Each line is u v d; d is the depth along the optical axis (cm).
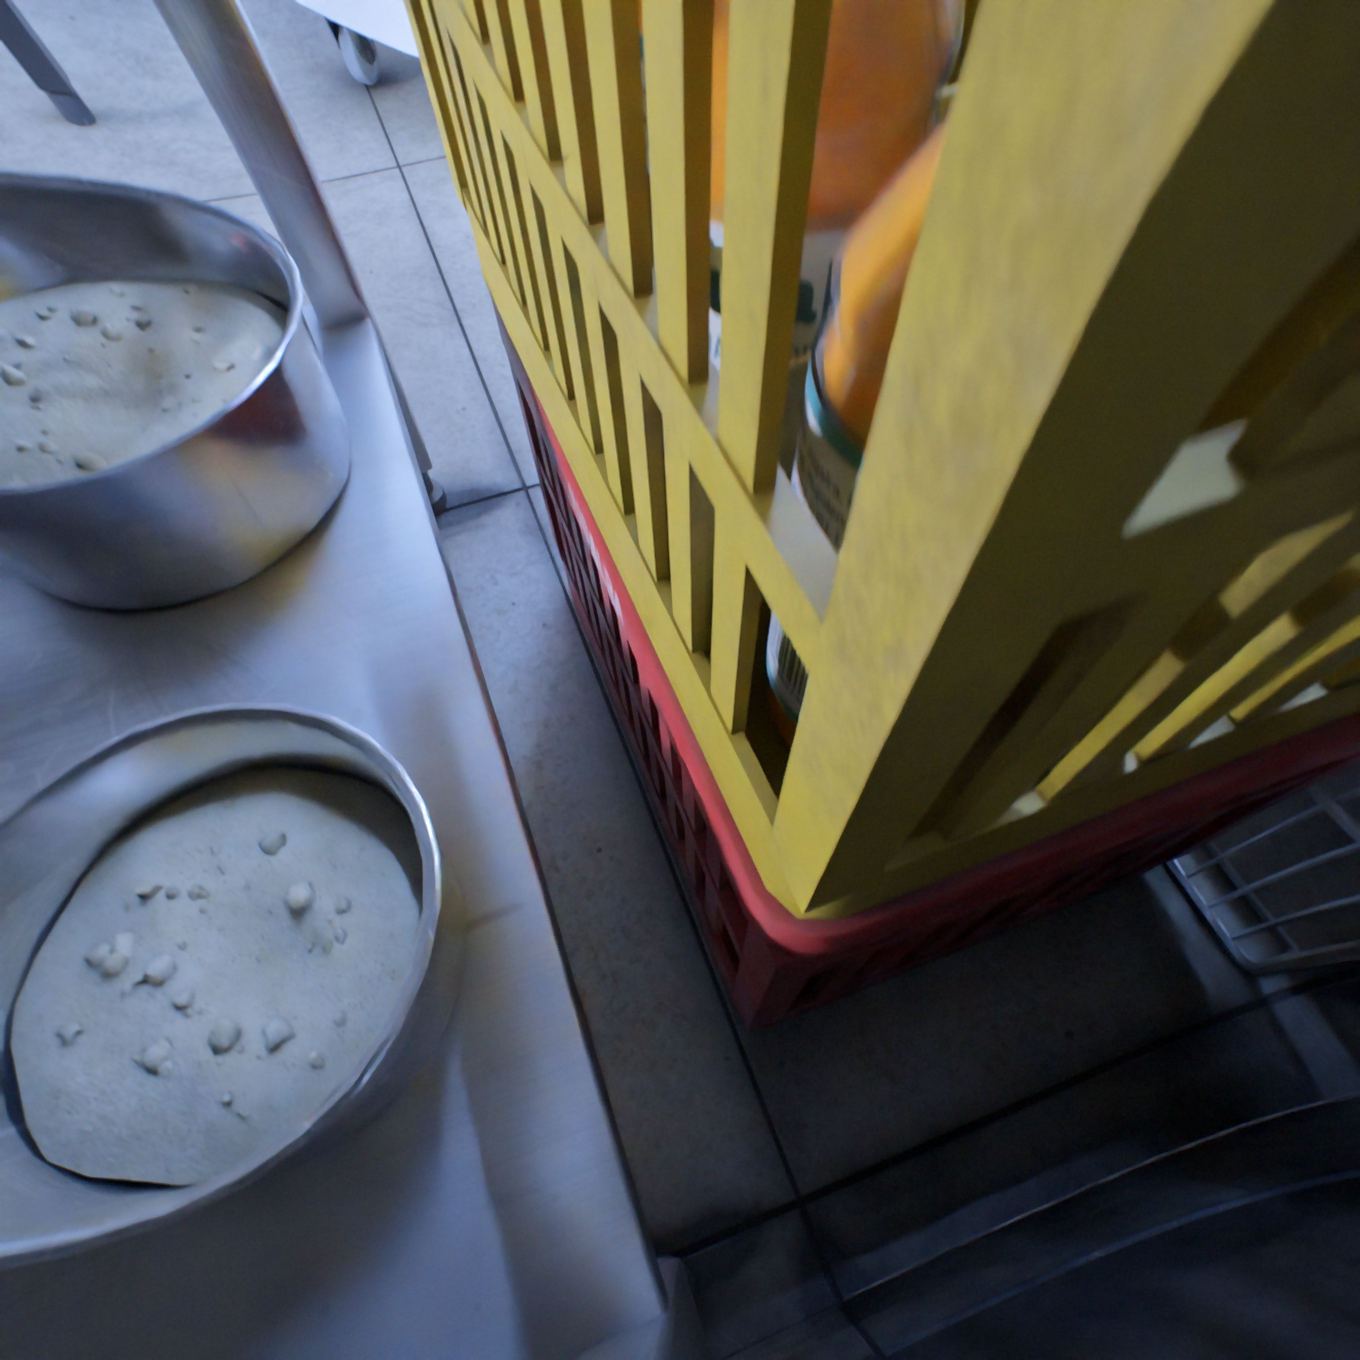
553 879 53.5
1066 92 5.4
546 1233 27.7
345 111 105.0
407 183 97.2
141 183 96.9
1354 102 5.3
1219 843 53.0
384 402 49.3
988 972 49.6
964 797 19.3
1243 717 22.2
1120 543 9.4
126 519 35.8
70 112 100.3
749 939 31.6
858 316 13.0
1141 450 7.6
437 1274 27.3
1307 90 5.1
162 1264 28.0
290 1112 26.2
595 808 55.9
